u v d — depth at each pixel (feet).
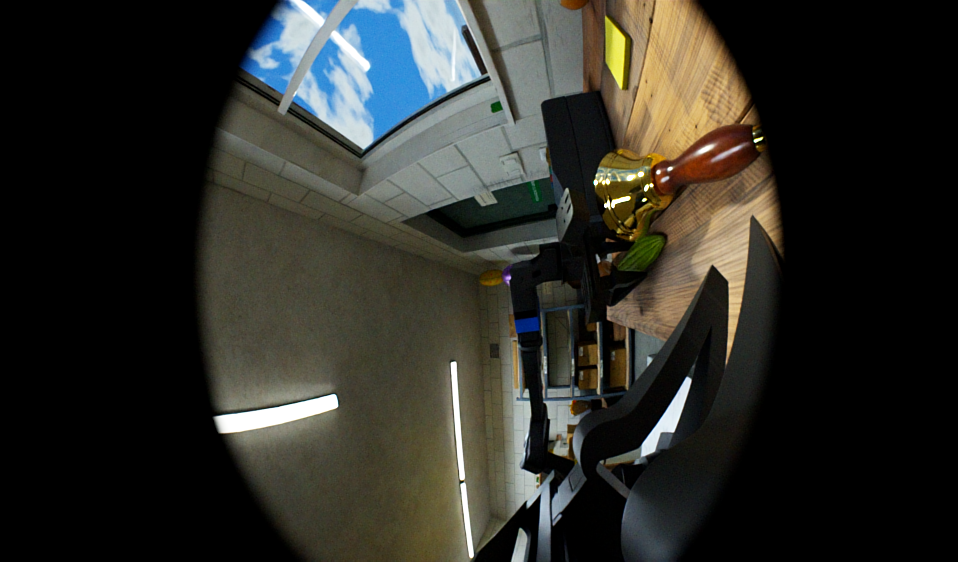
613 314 1.720
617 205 0.671
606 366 8.801
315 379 3.163
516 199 5.526
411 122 2.554
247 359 1.785
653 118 0.580
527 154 2.723
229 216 1.569
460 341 9.578
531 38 1.249
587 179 1.199
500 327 11.587
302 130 1.911
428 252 7.020
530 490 9.769
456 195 3.673
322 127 2.208
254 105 1.107
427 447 6.287
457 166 2.888
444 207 5.641
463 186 3.413
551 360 10.355
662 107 0.491
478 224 7.031
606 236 0.992
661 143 0.570
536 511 0.235
